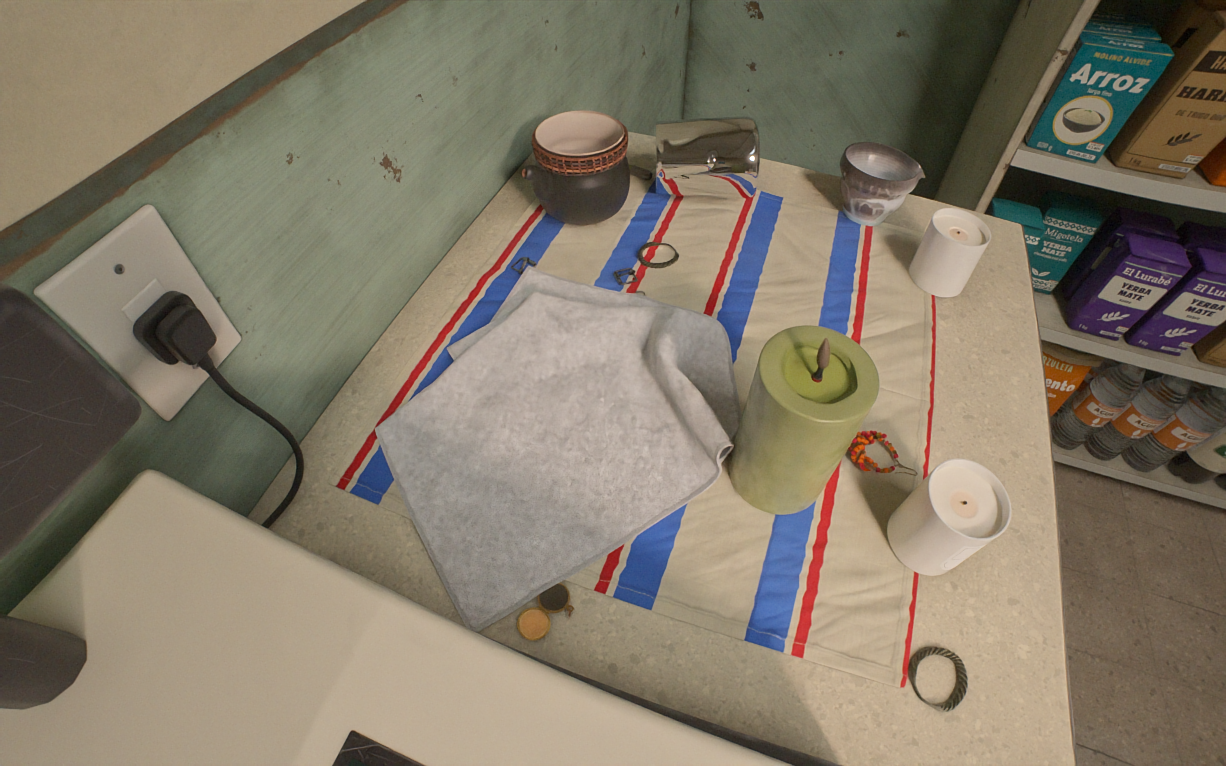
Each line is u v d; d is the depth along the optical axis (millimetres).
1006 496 360
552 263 601
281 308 417
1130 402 1232
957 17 1051
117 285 285
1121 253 997
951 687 348
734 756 202
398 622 198
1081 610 1219
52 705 175
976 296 569
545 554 412
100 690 178
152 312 300
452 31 506
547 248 615
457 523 427
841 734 335
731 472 442
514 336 516
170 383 333
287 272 413
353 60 407
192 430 365
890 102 1232
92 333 278
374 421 486
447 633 201
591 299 563
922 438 466
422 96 498
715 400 492
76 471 158
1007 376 505
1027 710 336
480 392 494
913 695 347
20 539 149
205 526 216
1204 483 1301
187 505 222
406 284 565
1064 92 821
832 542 415
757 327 544
